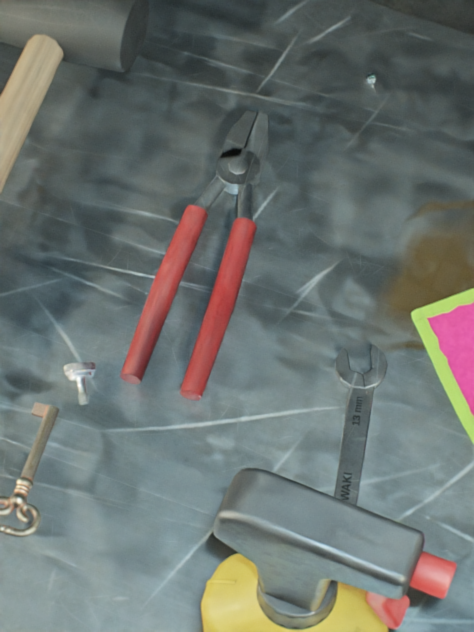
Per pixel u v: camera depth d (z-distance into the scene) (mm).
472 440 863
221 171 935
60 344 895
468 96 975
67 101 976
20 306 907
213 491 852
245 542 594
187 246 910
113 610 821
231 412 874
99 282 914
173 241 912
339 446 864
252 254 922
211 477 856
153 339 884
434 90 977
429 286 910
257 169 935
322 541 571
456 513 845
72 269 919
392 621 622
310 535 572
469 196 940
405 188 943
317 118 968
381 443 865
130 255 923
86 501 850
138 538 840
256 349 893
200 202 926
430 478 855
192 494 852
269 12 1008
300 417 873
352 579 581
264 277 915
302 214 935
